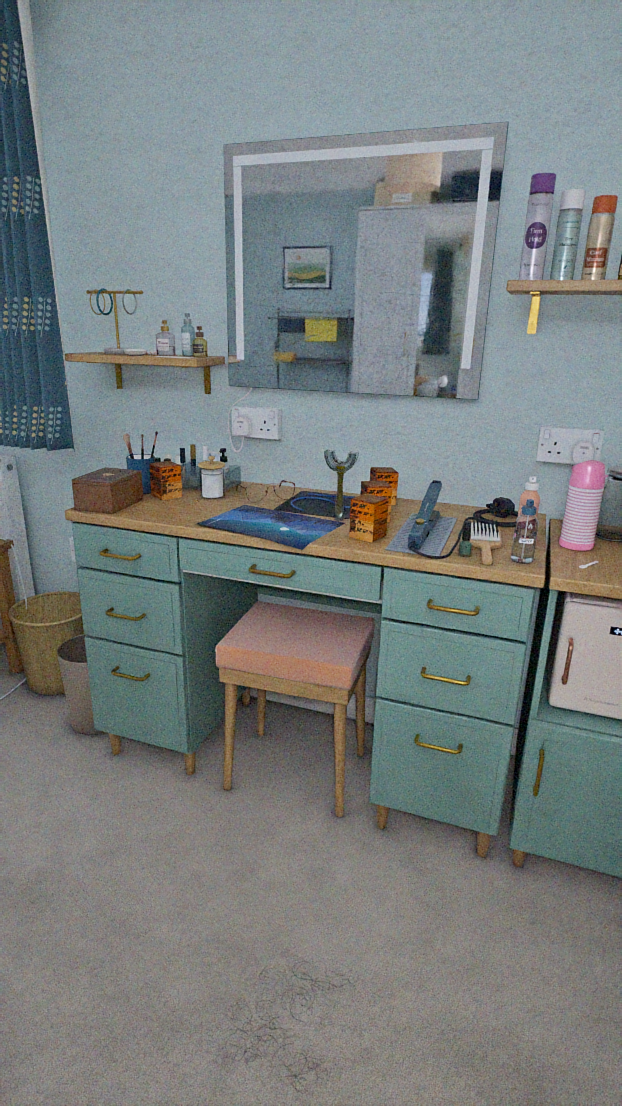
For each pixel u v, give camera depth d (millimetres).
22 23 1569
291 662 1530
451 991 1223
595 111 1358
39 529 2282
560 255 1388
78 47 1693
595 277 1361
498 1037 1146
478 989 1228
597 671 1303
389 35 1443
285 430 1834
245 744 1928
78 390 2037
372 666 1983
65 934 1322
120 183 1772
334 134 1547
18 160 1697
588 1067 1102
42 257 1759
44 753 1871
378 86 1483
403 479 1759
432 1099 1052
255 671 1570
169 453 1994
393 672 1409
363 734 1857
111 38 1657
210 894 1421
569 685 1333
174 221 1753
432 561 1295
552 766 1347
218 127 1635
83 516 1571
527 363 1559
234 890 1432
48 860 1502
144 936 1321
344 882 1458
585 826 1365
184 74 1622
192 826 1611
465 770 1425
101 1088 1058
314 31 1492
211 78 1603
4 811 1648
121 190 1777
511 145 1429
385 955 1291
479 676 1341
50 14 1691
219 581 1747
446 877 1476
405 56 1445
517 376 1576
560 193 1426
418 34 1424
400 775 1491
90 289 1908
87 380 2013
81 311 1942
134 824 1614
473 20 1381
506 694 1332
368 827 1619
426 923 1362
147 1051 1113
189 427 1940
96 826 1605
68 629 2086
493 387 1603
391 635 1382
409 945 1313
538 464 1624
